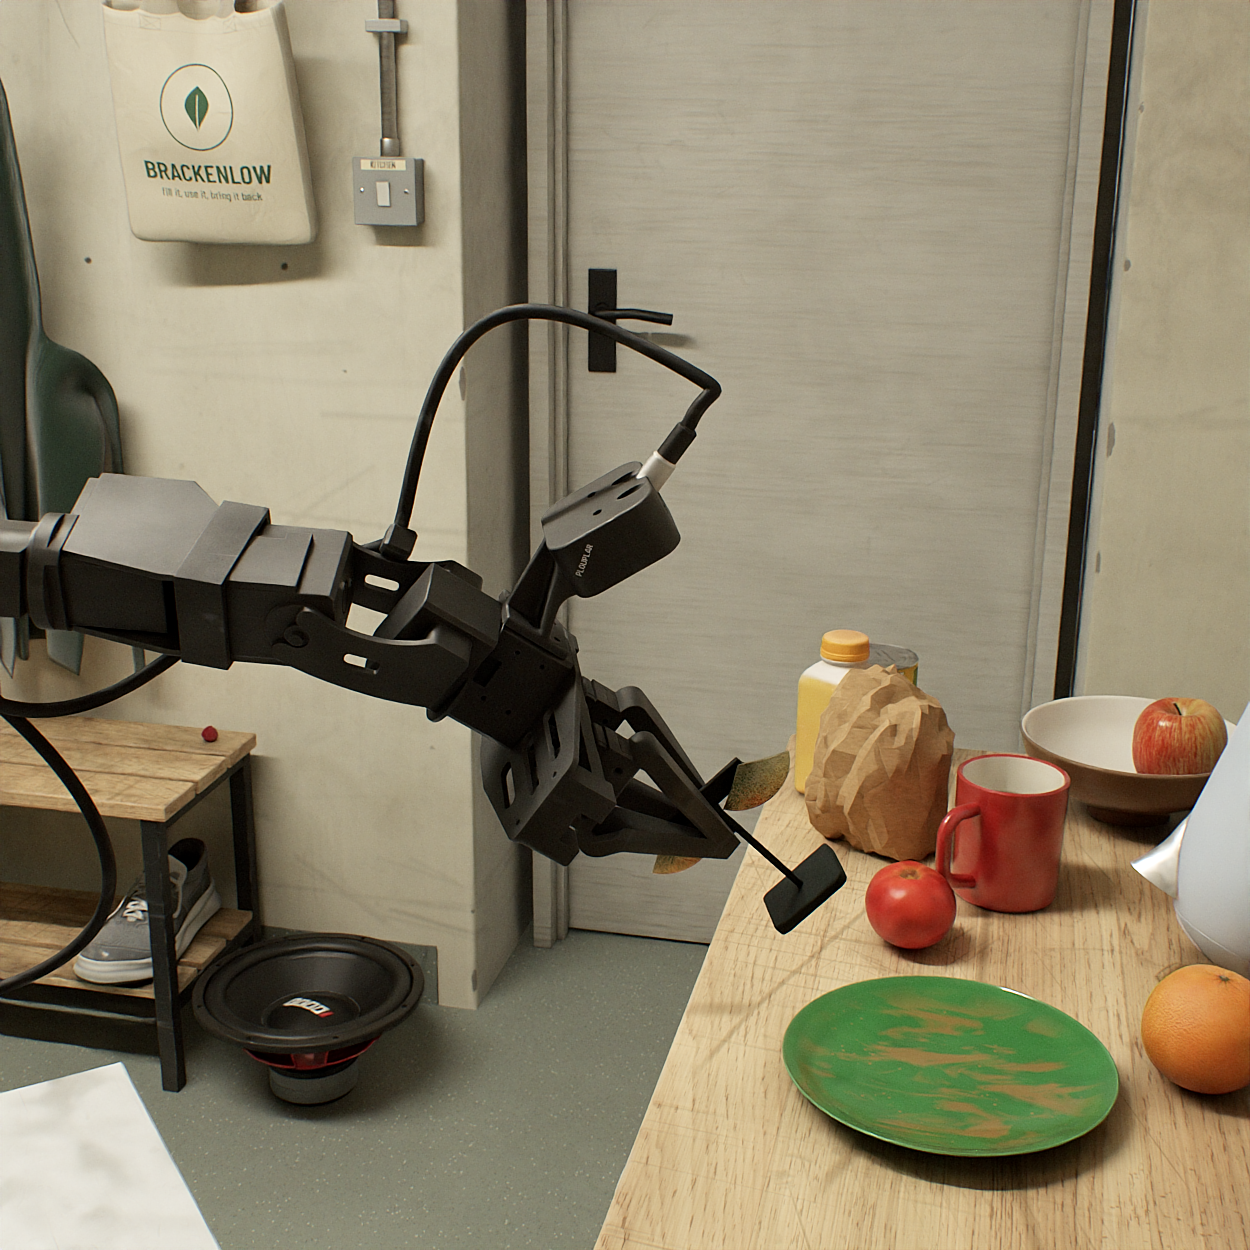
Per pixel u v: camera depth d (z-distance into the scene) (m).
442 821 2.478
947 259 2.356
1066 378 2.304
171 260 2.320
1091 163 2.218
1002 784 1.291
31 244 2.236
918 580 2.497
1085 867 1.320
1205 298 2.036
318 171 2.237
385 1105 2.311
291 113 2.108
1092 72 2.186
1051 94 2.264
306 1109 2.300
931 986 1.105
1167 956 1.182
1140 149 2.004
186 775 2.302
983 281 2.354
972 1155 0.922
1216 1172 0.942
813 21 2.305
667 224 2.429
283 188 2.154
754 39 2.329
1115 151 2.306
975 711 2.535
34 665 2.558
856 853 1.341
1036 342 2.361
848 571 2.517
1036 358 2.368
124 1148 1.001
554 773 0.640
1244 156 1.981
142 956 2.310
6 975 2.349
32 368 2.290
